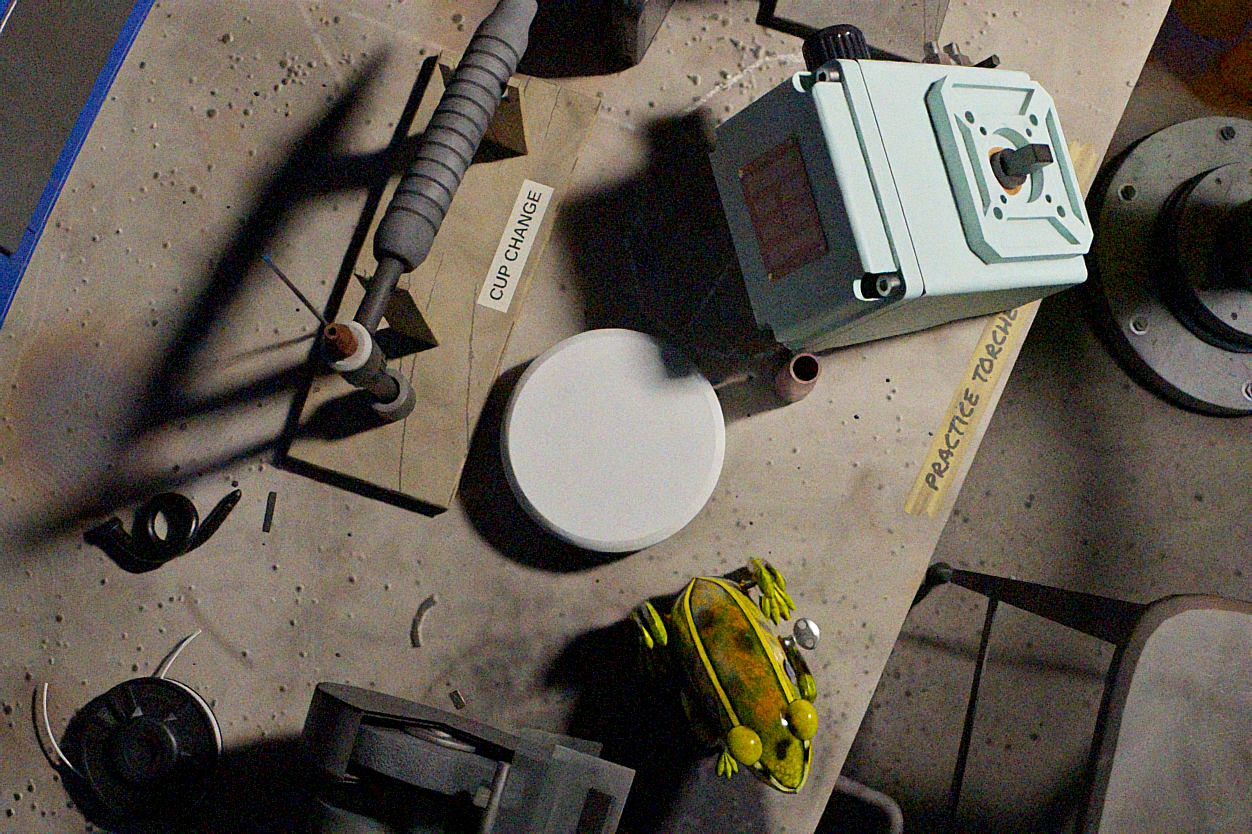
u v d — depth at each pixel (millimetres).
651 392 671
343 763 565
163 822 684
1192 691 1097
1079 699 1714
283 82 638
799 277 620
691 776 732
